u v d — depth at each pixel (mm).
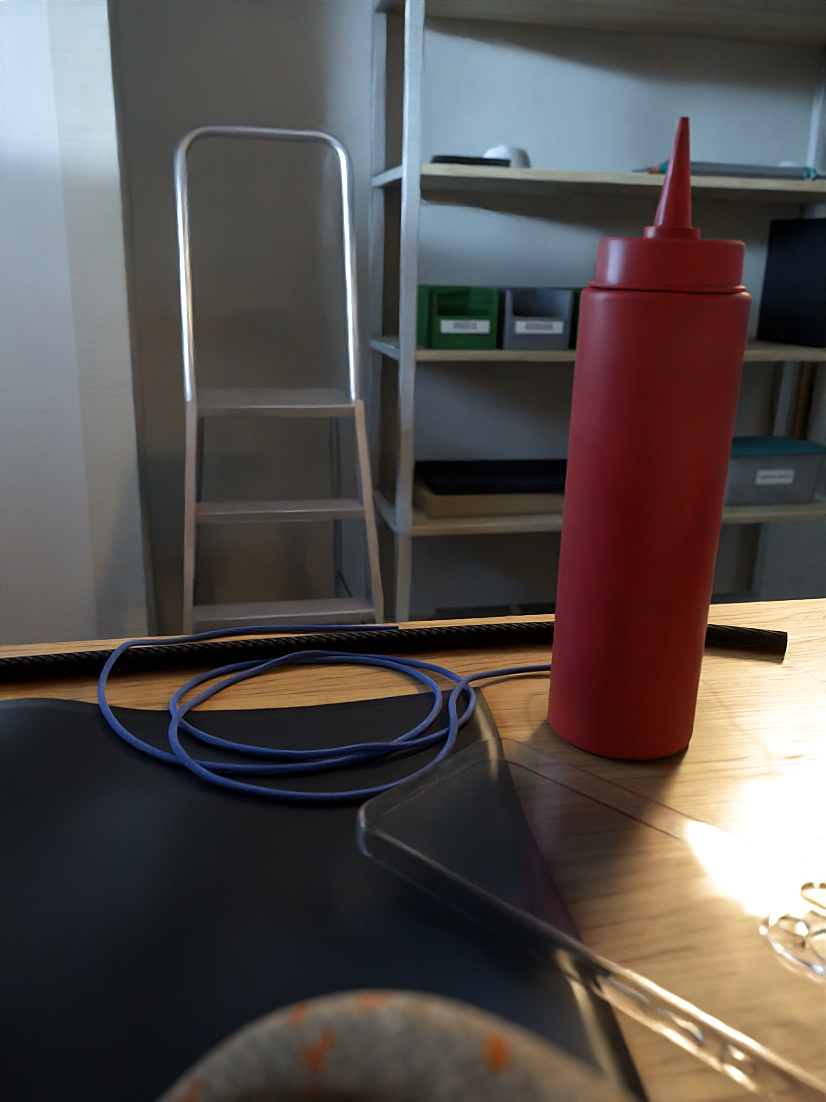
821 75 2412
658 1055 212
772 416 2664
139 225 2192
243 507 1898
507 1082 94
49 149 1757
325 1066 109
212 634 431
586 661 329
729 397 303
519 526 2170
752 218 2510
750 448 2366
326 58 2177
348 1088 107
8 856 271
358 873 266
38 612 1999
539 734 352
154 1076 199
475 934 242
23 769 310
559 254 2425
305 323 2336
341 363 2384
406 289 1960
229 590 2491
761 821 301
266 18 2128
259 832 282
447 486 2188
